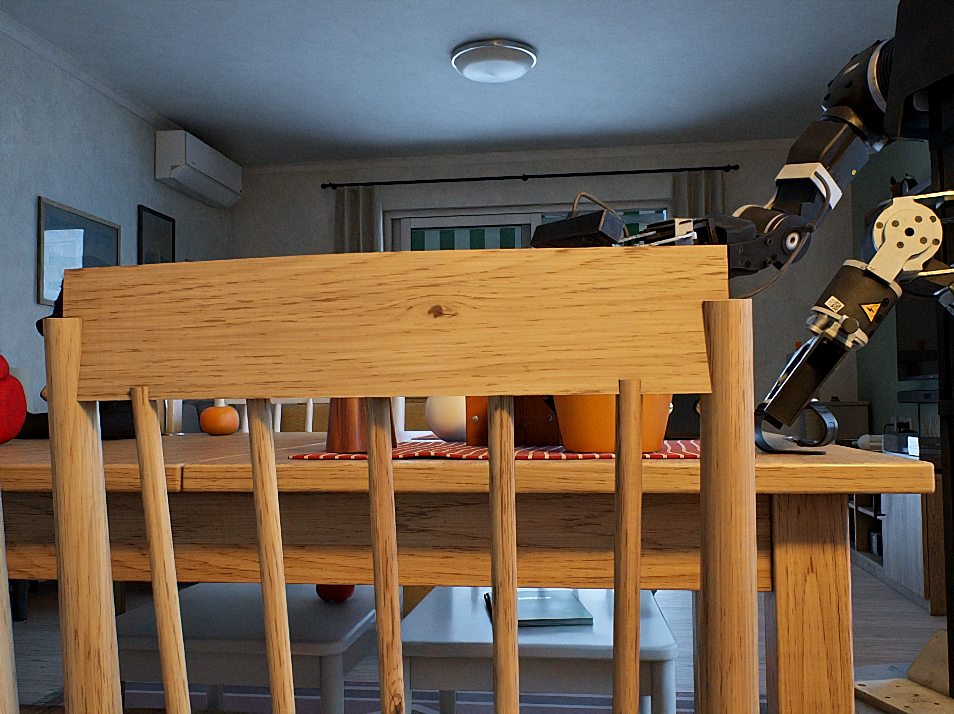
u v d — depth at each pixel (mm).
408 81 4787
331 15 3966
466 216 6282
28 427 1372
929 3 948
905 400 4607
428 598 1600
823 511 738
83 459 521
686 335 465
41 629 3272
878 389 5371
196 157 5406
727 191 5989
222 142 5858
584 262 469
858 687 989
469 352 470
